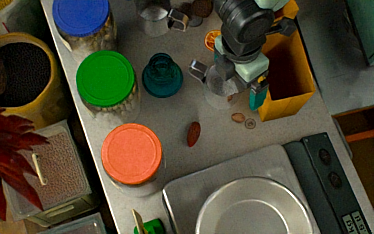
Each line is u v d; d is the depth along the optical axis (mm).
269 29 977
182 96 1241
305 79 1118
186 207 1083
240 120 1210
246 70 968
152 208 1176
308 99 1119
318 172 1125
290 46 1171
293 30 987
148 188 1187
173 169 1198
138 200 1180
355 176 1197
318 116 1231
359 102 1408
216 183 1096
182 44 1273
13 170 423
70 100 1793
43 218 1624
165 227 1165
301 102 1128
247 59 955
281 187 1038
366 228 1131
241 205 1081
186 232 1071
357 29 1372
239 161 1108
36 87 1637
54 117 1708
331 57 1439
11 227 1989
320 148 1159
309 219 1023
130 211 1174
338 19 1467
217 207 1056
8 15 1650
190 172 1196
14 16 1693
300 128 1223
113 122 1167
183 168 1198
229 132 1220
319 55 1440
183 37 1278
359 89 1417
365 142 2080
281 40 1144
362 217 1138
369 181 2042
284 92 1244
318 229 1075
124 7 1296
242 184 1048
